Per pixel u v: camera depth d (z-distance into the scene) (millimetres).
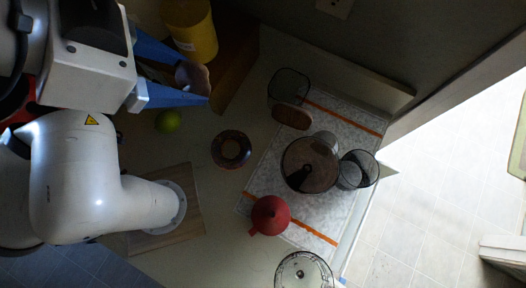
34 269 1384
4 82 428
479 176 1499
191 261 546
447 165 1521
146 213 409
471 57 426
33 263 1393
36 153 287
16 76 178
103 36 193
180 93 281
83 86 203
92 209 282
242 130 633
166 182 581
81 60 187
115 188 316
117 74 205
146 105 255
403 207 1453
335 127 628
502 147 1549
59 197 269
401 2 404
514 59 382
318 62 604
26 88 434
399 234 1410
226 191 589
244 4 587
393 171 657
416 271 1354
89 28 184
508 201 1454
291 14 542
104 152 316
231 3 606
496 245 1287
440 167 1518
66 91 202
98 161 304
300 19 542
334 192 581
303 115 546
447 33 411
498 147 1550
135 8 460
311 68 639
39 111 430
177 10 433
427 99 539
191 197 576
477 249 1382
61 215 266
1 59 170
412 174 1508
